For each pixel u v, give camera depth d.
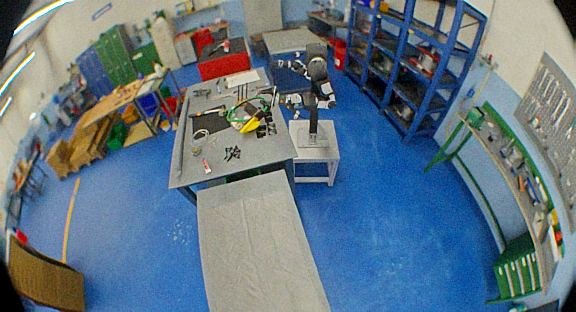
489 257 1.138
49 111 2.613
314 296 0.640
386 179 1.850
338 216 1.651
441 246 1.358
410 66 1.587
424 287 1.163
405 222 1.557
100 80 3.123
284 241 0.788
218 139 1.172
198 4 3.245
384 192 1.763
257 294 0.650
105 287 1.082
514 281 0.566
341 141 2.181
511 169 0.806
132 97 1.829
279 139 1.146
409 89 1.912
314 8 4.162
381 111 2.400
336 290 1.267
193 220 1.657
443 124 1.945
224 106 1.380
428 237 1.436
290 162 1.139
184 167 1.049
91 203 1.716
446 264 1.242
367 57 2.285
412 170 1.896
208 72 1.746
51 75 1.946
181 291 1.237
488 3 0.621
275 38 2.366
